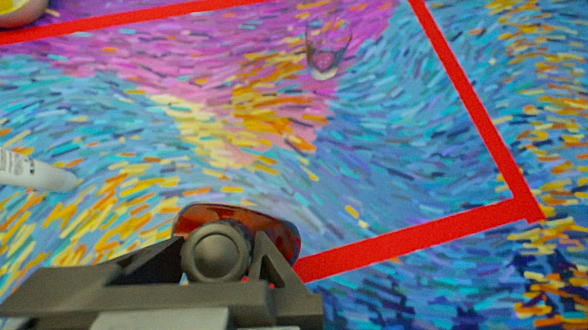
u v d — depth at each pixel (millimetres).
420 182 411
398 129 441
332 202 396
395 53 496
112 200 387
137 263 96
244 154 418
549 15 544
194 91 455
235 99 452
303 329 93
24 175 314
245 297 69
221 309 69
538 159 430
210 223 106
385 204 397
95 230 372
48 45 479
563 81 486
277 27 509
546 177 420
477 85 477
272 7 527
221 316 67
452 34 517
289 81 467
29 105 436
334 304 349
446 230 386
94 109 437
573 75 492
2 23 455
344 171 413
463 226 389
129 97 447
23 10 449
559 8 552
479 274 367
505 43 514
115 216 379
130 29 497
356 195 400
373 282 360
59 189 371
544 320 350
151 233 373
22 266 353
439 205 399
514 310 353
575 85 484
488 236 385
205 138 425
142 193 392
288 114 445
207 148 419
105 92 449
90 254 361
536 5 553
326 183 405
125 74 462
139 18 507
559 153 435
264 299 69
